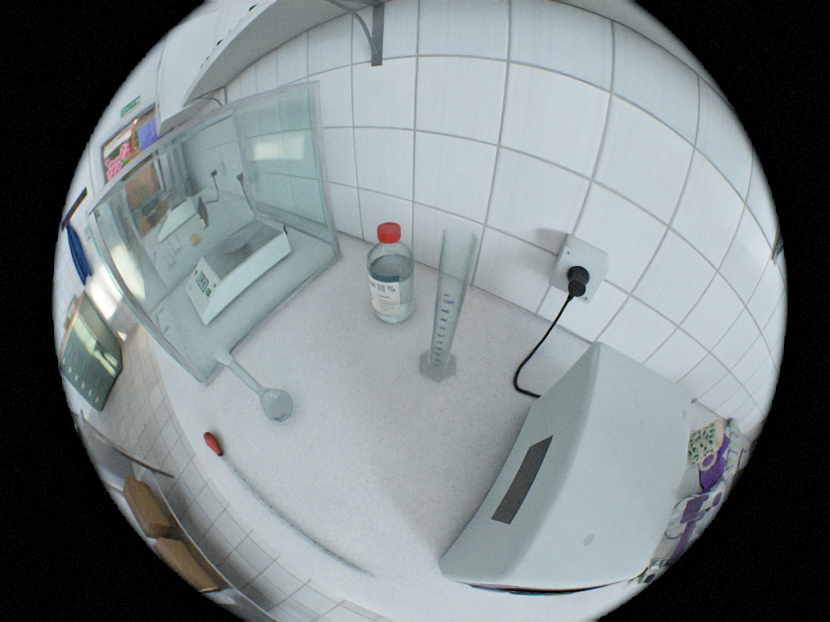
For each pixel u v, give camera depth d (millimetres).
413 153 409
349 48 282
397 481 285
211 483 725
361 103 374
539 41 161
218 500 665
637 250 283
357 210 583
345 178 533
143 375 1028
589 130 224
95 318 636
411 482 285
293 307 489
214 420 301
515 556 91
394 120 375
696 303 232
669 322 294
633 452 128
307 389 374
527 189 345
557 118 241
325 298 508
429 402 372
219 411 316
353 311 488
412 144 396
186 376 344
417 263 593
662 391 162
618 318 373
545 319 487
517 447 285
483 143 333
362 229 621
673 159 156
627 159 214
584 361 221
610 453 134
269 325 455
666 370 340
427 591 150
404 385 391
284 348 422
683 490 140
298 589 391
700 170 124
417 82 302
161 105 287
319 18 200
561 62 171
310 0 111
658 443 124
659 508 71
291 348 424
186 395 316
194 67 295
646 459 118
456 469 299
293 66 348
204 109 639
